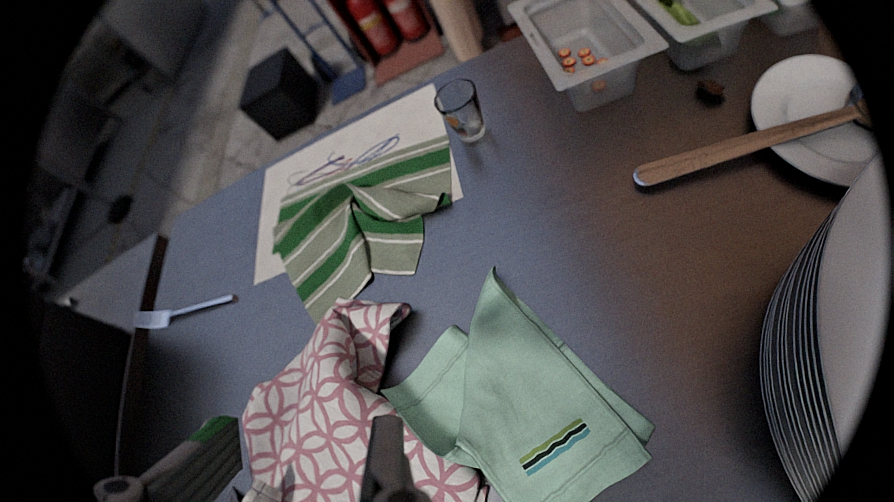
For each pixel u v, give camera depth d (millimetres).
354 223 426
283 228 485
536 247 349
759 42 349
